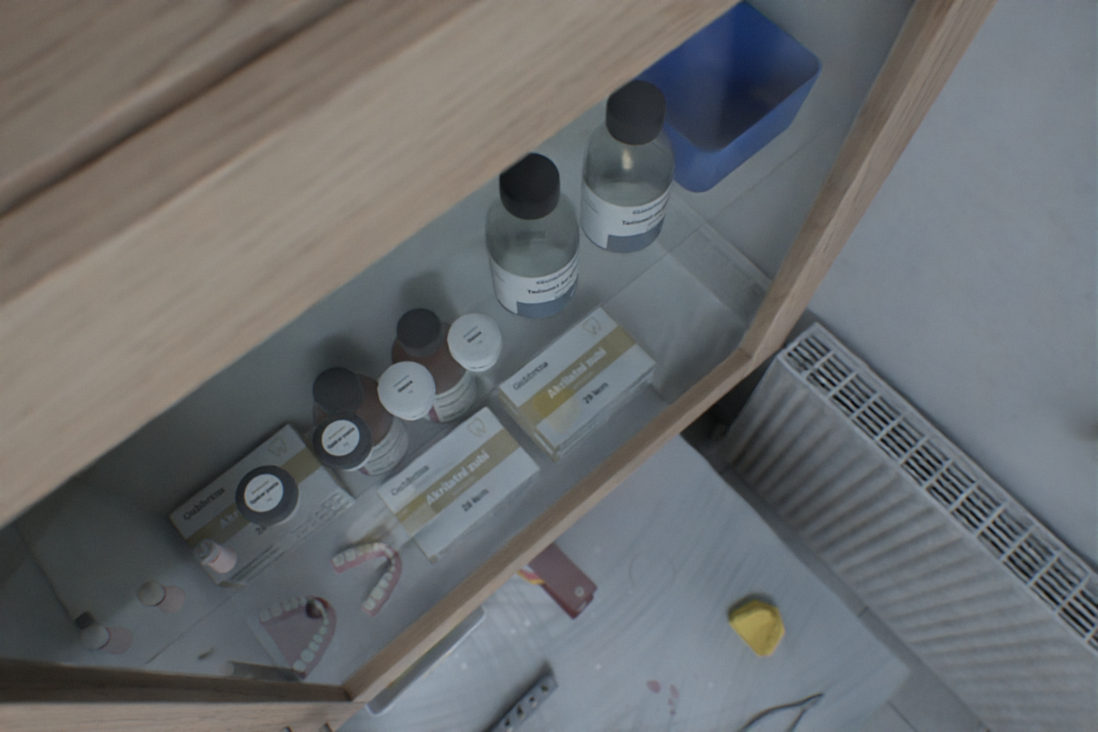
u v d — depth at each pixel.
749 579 1.200
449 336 0.433
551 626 1.179
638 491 1.252
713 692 1.143
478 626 1.181
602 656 1.163
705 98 0.513
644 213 0.432
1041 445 1.216
